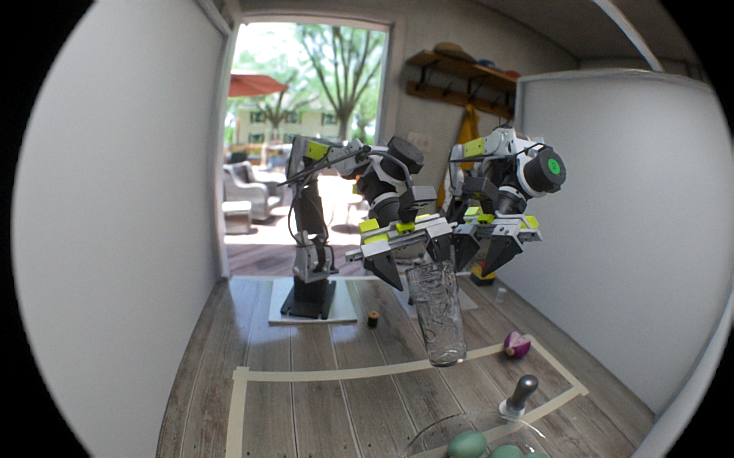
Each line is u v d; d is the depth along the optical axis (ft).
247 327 2.078
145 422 0.774
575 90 2.064
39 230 0.313
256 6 3.689
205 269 2.335
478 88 5.072
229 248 9.317
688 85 0.670
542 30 5.032
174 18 0.930
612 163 1.789
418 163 1.470
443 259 1.489
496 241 1.306
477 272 3.258
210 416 1.161
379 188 1.629
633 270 1.580
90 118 0.550
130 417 0.657
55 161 0.376
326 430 1.283
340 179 28.719
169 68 1.146
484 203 1.406
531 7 4.081
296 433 1.223
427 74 5.093
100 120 0.631
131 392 0.766
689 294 0.936
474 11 4.762
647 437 0.658
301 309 2.350
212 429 1.075
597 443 0.936
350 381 1.702
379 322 2.414
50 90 0.206
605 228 1.916
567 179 2.365
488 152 1.721
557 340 2.170
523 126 2.947
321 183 25.151
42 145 0.268
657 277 1.313
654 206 1.368
